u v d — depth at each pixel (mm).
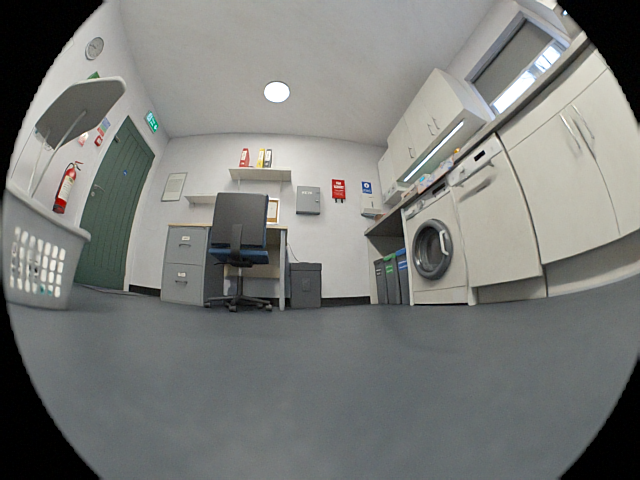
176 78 1401
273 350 398
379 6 917
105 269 1257
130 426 51
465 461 52
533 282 600
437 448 78
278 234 1903
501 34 609
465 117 1237
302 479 63
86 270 940
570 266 405
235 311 1214
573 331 138
